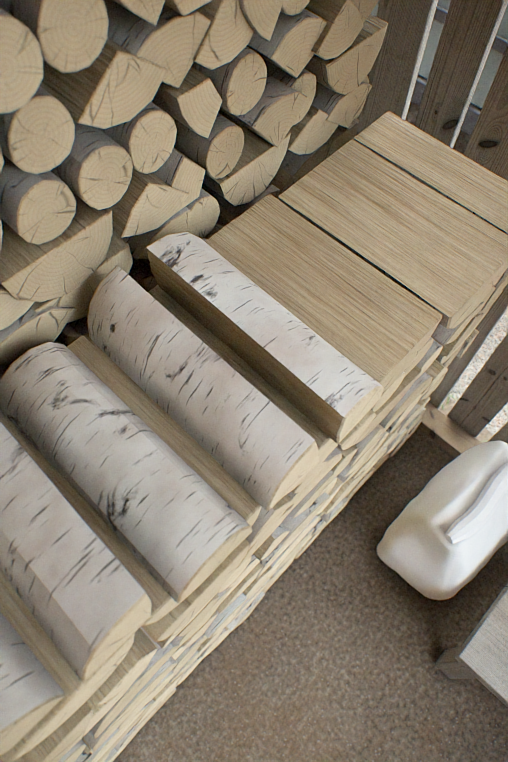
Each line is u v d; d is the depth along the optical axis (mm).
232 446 625
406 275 796
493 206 858
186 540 568
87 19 510
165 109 705
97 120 591
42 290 675
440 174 890
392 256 812
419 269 801
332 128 947
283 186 940
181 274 692
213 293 681
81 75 574
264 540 858
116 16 596
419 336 747
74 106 578
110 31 596
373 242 825
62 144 578
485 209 856
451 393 1804
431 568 1334
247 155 838
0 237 594
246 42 675
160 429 683
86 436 622
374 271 799
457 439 1615
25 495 563
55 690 541
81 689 556
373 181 882
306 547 1497
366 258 810
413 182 882
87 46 526
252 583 1088
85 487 621
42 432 645
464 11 881
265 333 653
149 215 736
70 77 580
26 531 553
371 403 672
